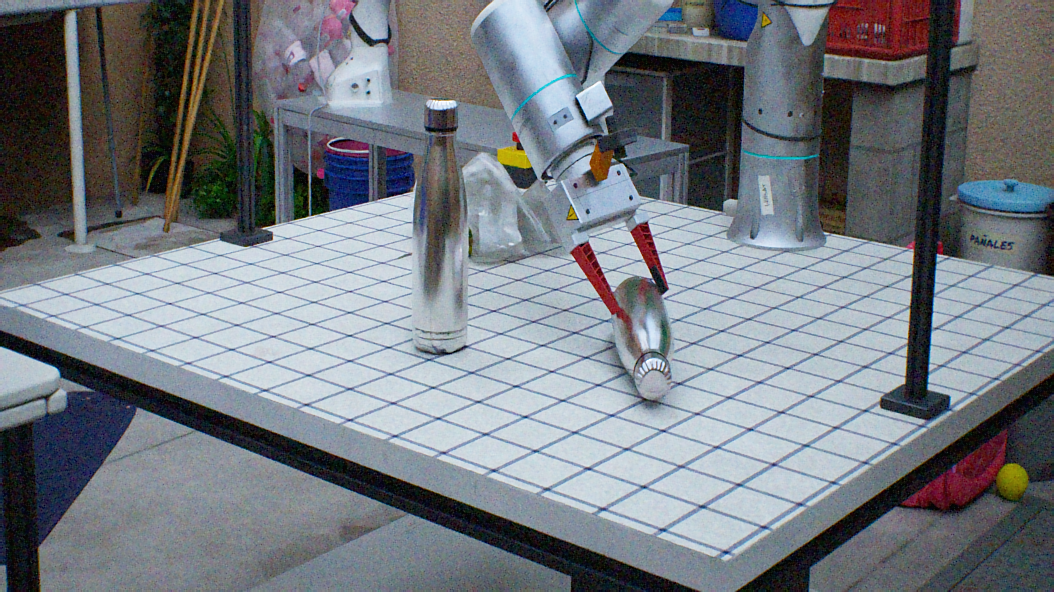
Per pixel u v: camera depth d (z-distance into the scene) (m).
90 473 3.686
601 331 2.032
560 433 1.686
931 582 3.240
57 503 3.521
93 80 6.332
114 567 3.240
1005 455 3.779
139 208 6.249
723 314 2.114
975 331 2.063
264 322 2.040
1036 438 3.732
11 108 6.050
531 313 2.101
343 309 2.102
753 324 2.074
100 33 5.995
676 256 2.398
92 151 6.376
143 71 6.300
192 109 5.916
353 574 2.644
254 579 3.201
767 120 2.425
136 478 3.681
